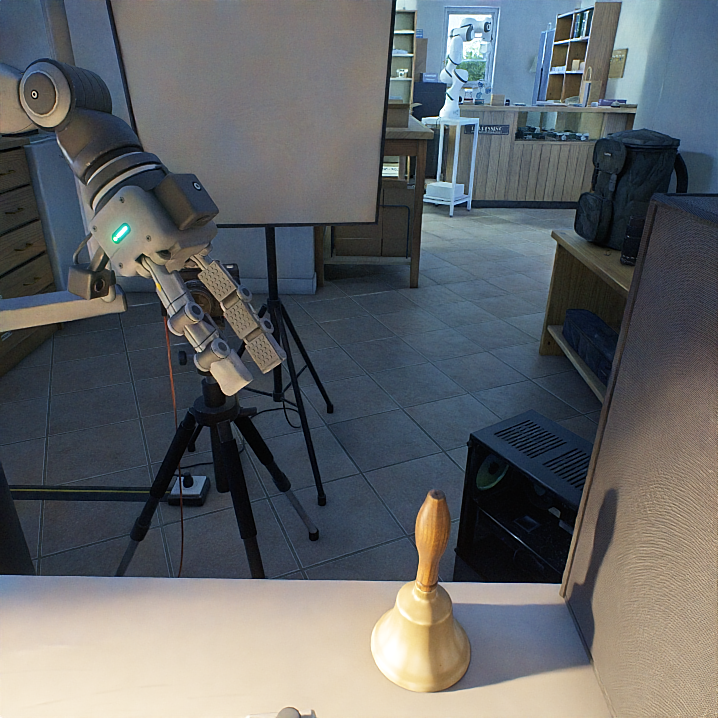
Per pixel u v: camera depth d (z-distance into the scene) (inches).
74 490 67.69
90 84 16.87
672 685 13.74
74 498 66.80
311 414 84.43
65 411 84.21
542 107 205.77
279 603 20.39
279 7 40.56
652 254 14.80
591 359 84.28
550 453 45.83
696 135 85.66
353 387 91.99
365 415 84.39
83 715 16.73
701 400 12.70
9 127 17.57
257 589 20.93
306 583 21.21
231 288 18.50
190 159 46.89
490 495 53.44
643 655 15.09
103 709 16.90
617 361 16.49
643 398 15.20
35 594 20.59
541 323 117.47
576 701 17.32
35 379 92.90
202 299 36.18
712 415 12.32
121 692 17.37
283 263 128.44
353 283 138.73
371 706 17.09
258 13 40.64
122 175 16.22
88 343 105.62
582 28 244.51
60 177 106.71
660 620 14.29
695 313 12.95
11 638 18.98
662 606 14.21
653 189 80.37
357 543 61.12
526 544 48.47
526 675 18.05
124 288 130.75
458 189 209.54
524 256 162.25
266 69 43.12
